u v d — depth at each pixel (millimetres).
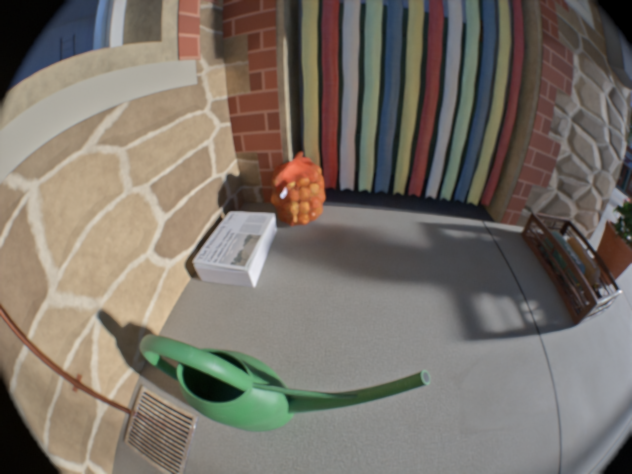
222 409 241
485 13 396
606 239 534
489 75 580
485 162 832
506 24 389
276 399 290
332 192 1123
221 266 609
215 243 688
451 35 519
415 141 1147
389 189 1163
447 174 908
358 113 1105
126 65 246
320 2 690
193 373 345
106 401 222
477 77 826
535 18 271
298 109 923
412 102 742
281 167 816
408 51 601
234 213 827
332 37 610
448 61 595
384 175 966
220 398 386
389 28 552
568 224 757
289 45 644
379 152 883
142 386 354
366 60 652
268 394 284
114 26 190
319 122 1150
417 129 1112
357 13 524
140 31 265
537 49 376
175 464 222
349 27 574
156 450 231
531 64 458
